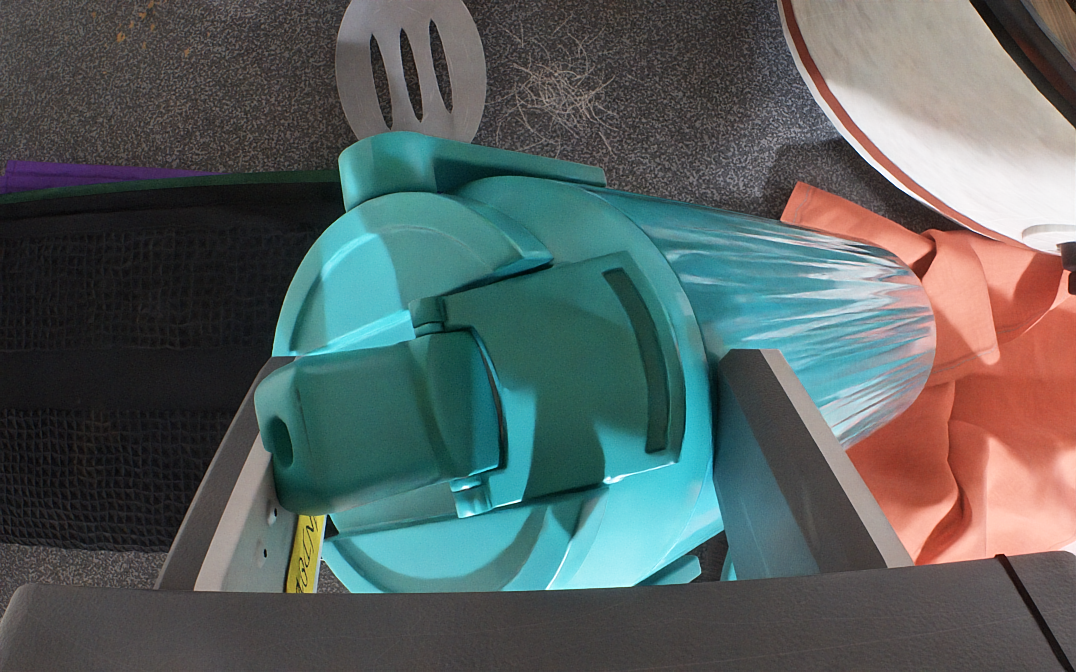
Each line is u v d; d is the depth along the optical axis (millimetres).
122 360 292
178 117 309
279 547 88
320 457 86
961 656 58
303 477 85
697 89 372
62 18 282
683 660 55
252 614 53
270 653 50
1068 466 409
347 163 114
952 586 64
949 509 351
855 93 334
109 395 292
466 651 53
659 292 117
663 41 366
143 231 290
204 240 298
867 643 58
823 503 90
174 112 308
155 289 294
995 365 425
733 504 116
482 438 107
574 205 119
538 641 55
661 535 123
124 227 287
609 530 117
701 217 153
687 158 374
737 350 122
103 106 296
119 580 320
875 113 333
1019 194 319
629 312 111
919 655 58
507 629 56
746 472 109
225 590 68
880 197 401
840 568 81
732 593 61
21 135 284
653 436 112
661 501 119
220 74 312
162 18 299
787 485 95
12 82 277
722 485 122
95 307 286
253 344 309
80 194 282
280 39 318
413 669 52
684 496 121
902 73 297
